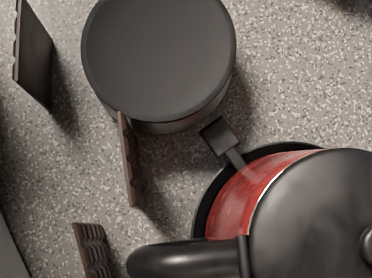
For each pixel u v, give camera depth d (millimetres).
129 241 527
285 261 337
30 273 501
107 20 467
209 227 484
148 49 475
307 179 347
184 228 540
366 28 605
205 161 551
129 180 419
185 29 483
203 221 528
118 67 466
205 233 504
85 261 404
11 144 509
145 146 540
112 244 522
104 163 529
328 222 344
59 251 510
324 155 353
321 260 341
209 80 482
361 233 348
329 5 598
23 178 509
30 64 444
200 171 549
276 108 573
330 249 342
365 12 607
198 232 524
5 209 502
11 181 506
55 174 517
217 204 481
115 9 470
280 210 341
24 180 509
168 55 478
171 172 543
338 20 599
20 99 515
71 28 534
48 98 510
